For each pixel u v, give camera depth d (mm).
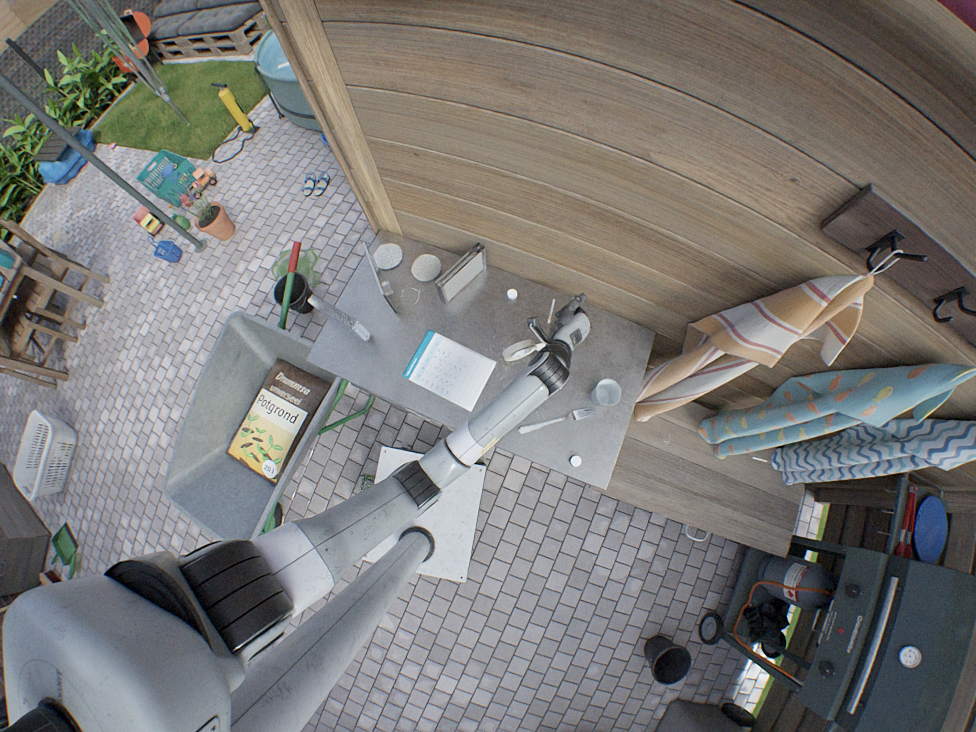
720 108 334
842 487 1439
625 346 912
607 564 1572
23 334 1385
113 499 1563
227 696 163
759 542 1076
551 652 1463
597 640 1477
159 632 153
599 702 1390
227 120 2271
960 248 276
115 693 104
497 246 863
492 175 625
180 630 167
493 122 502
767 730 1124
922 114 199
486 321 923
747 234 492
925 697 466
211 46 2533
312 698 361
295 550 363
